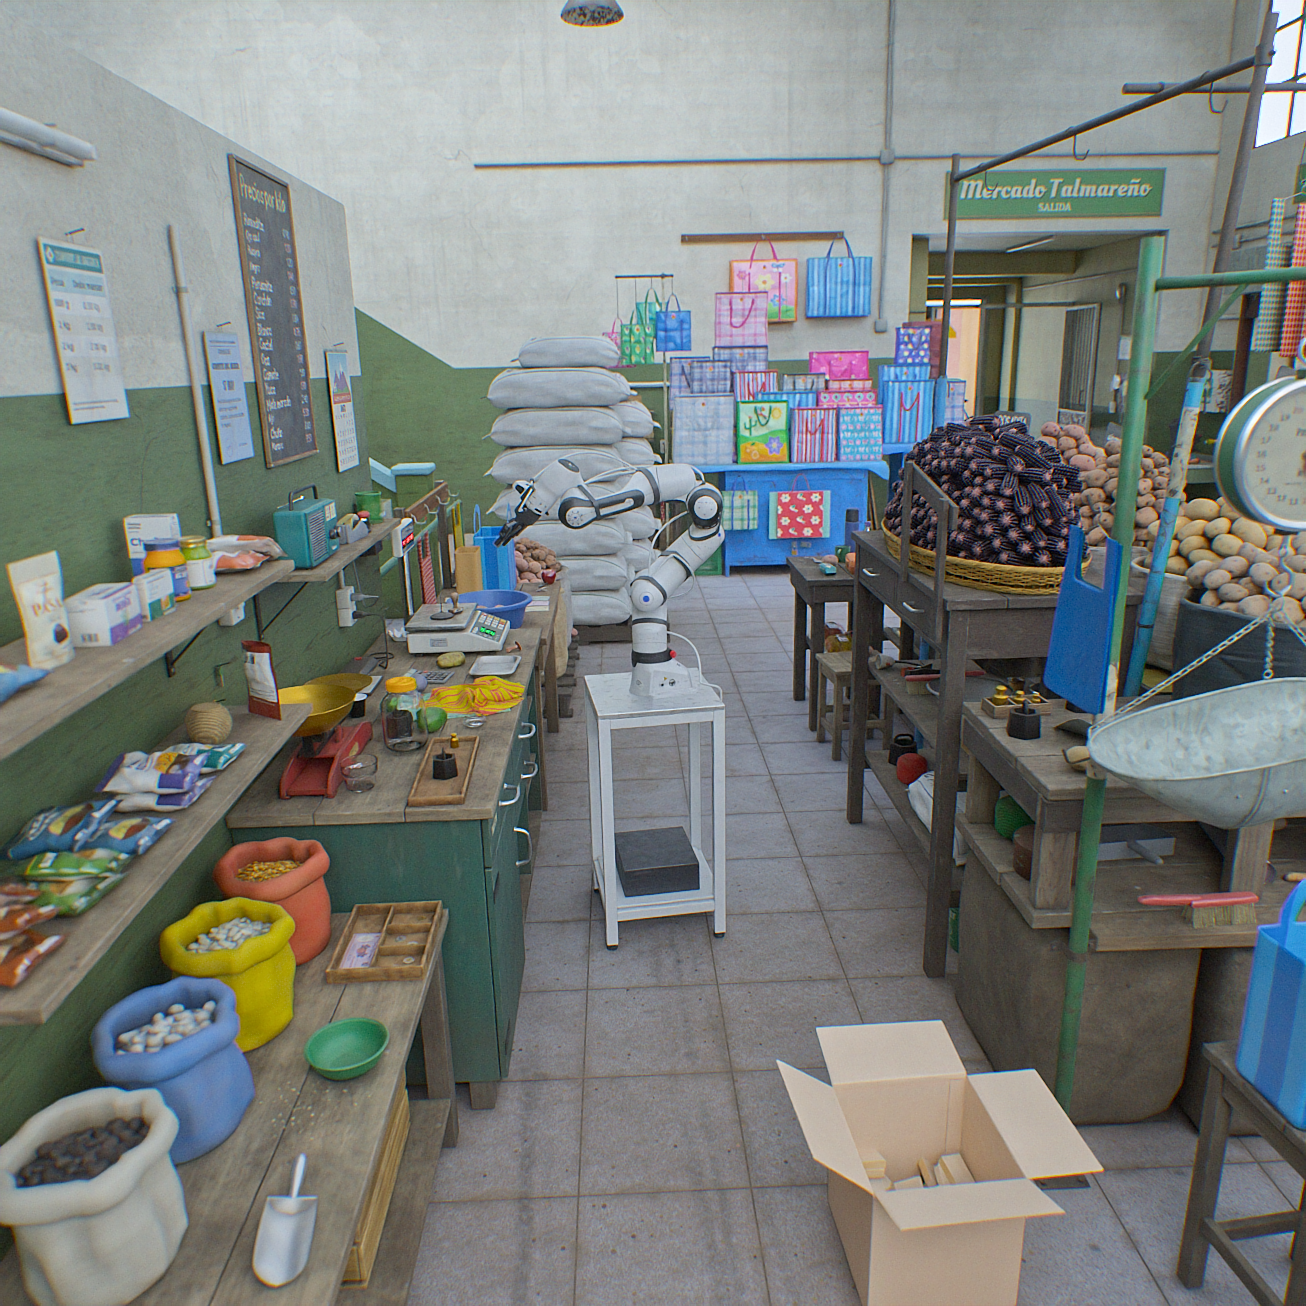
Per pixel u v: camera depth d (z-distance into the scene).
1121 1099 2.459
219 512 2.358
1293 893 1.767
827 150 9.381
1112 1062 2.428
